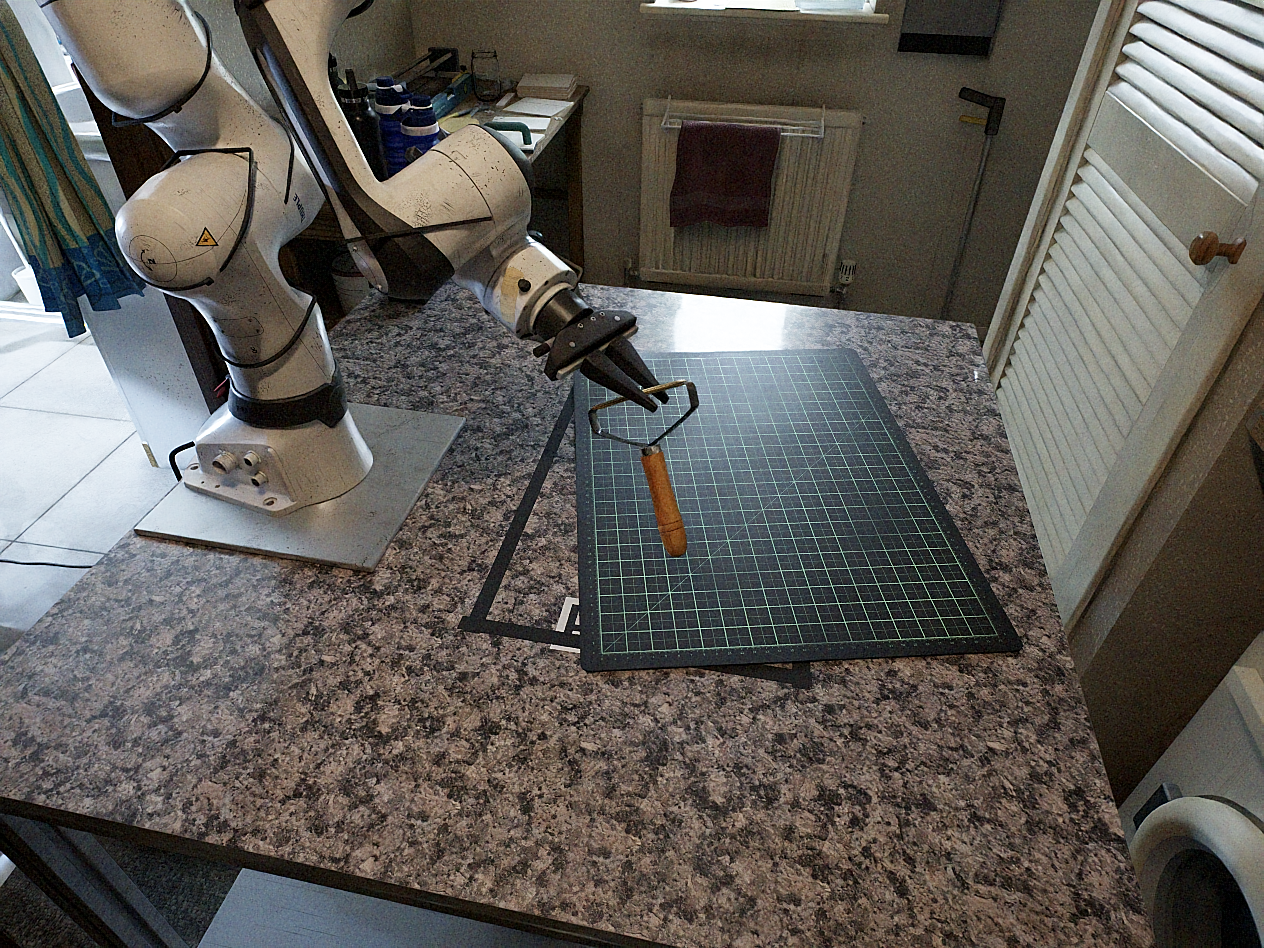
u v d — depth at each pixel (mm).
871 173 2462
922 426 1096
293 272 1794
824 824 652
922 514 949
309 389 873
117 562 872
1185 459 1038
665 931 587
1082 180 1485
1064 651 795
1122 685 1249
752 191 2337
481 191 689
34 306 2464
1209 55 1102
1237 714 970
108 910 882
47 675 755
